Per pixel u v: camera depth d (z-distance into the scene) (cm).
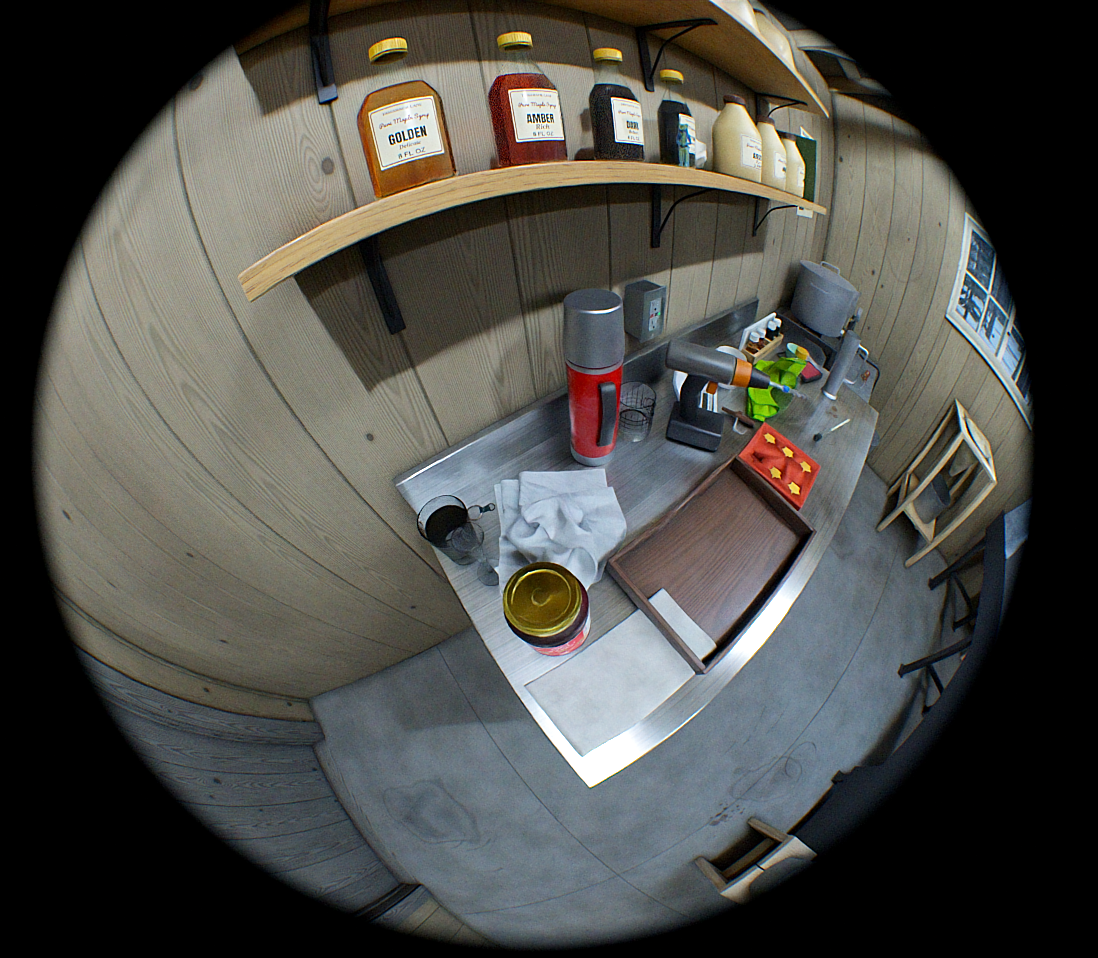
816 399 67.2
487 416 58.8
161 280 14.0
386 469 53.0
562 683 38.5
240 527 39.6
